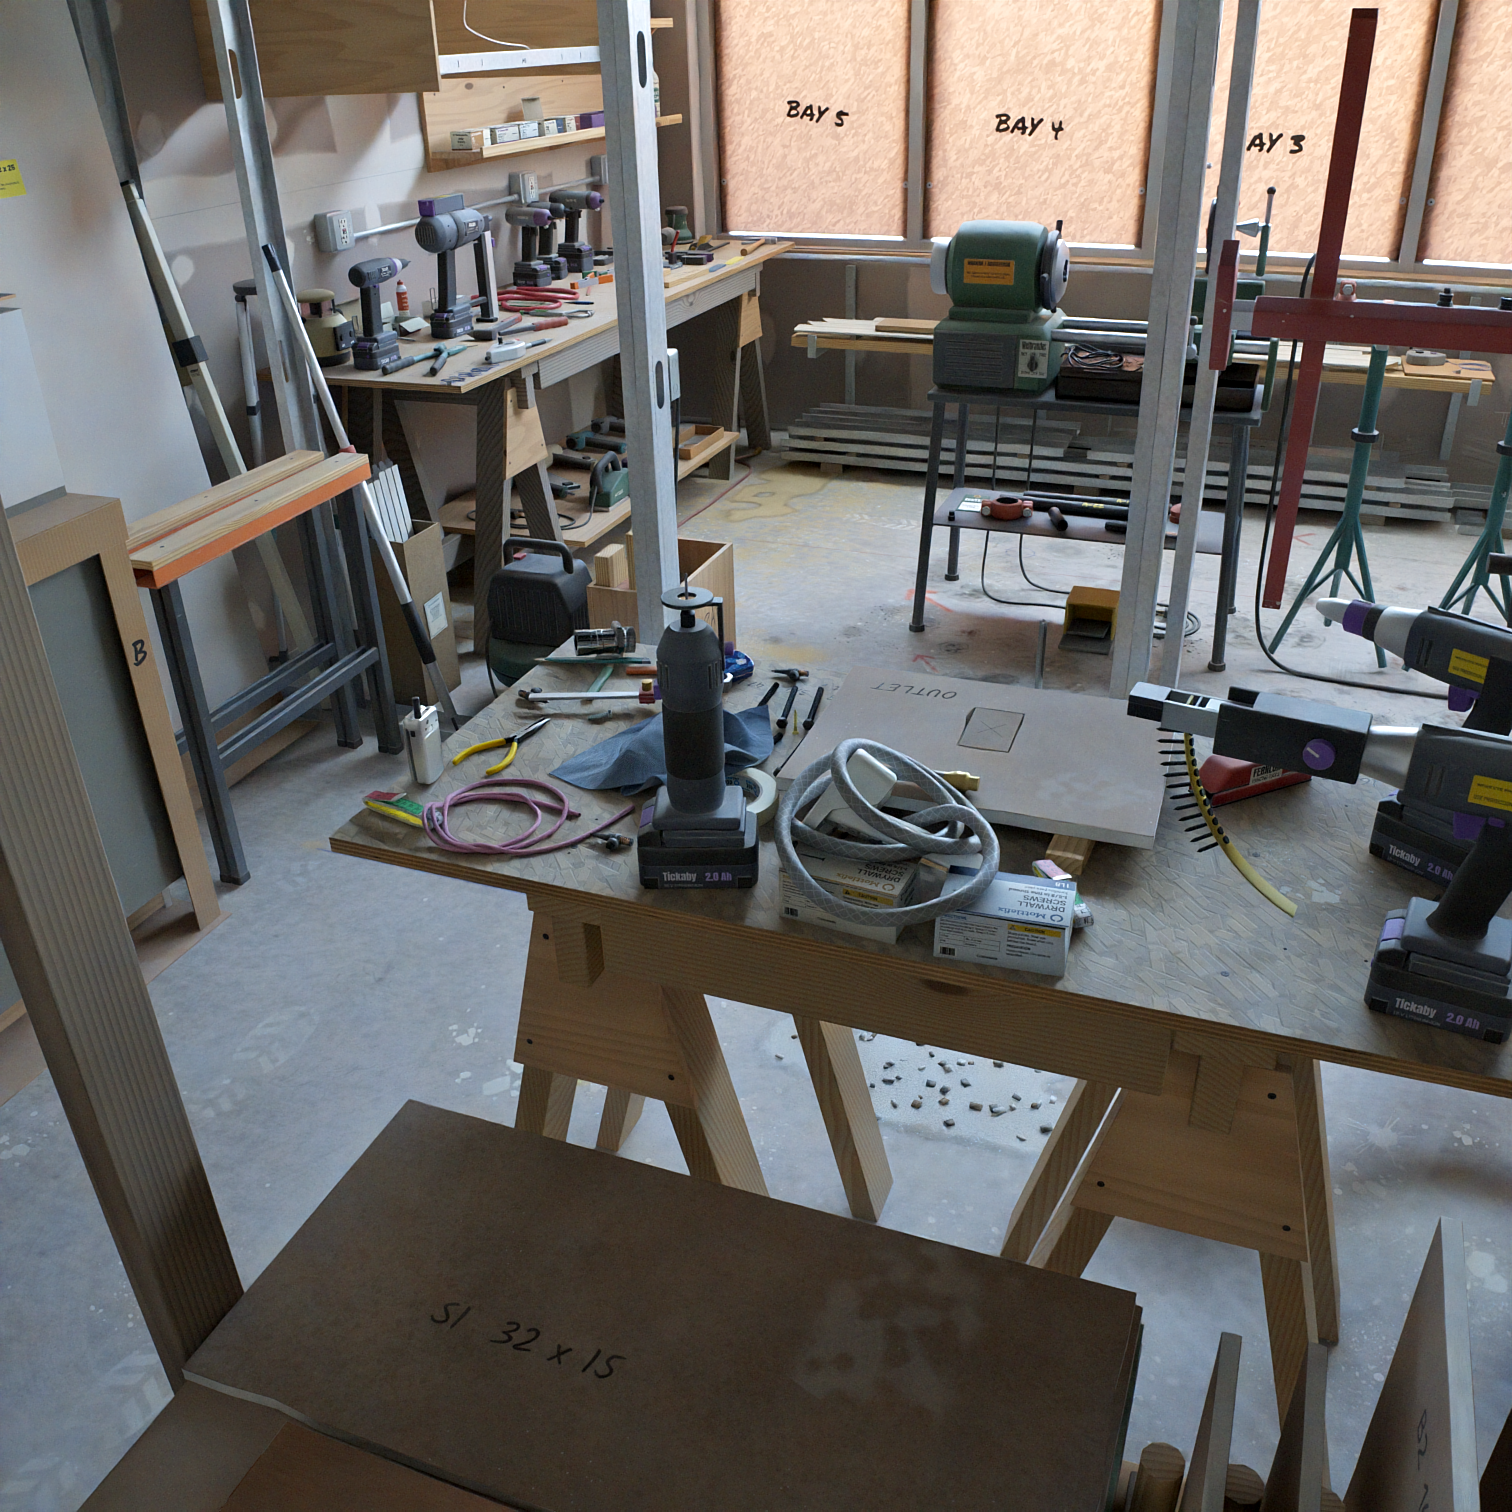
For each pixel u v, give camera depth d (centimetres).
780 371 570.3
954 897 119.8
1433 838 130.1
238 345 347.5
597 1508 109.4
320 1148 216.4
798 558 445.5
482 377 339.7
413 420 424.2
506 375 361.4
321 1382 120.3
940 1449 113.4
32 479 226.9
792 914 129.1
